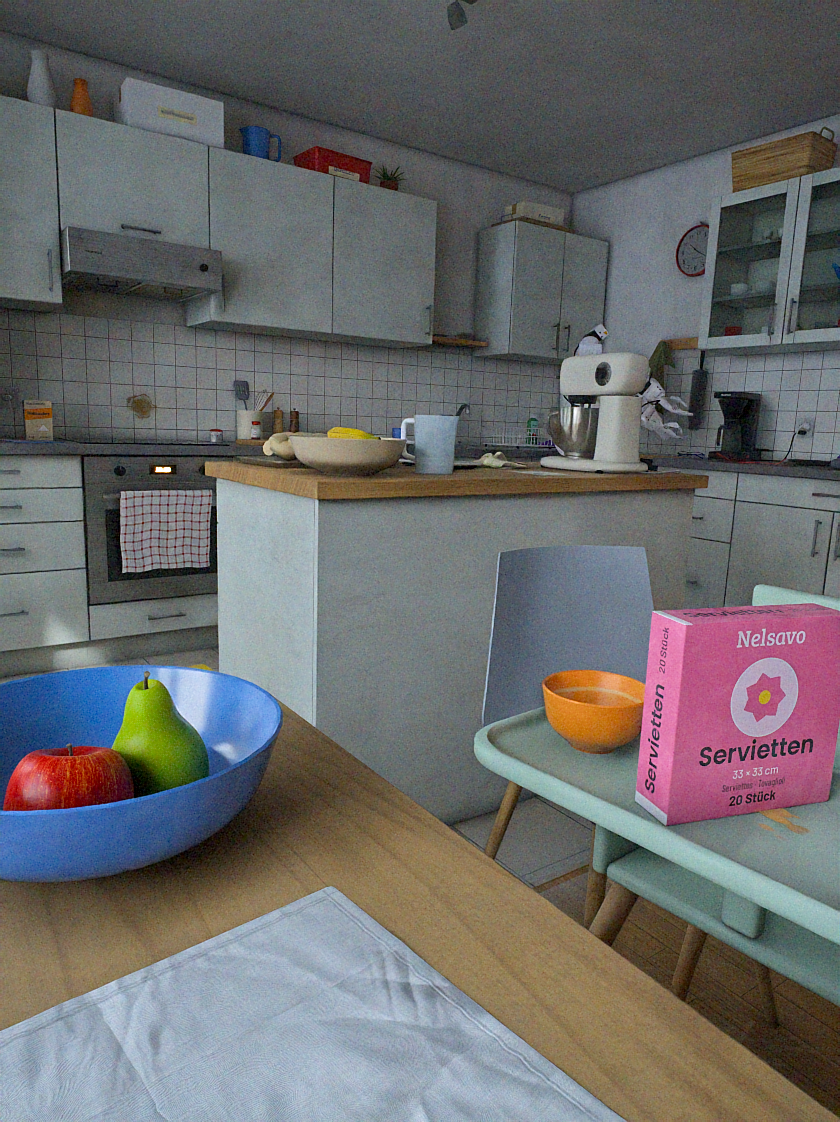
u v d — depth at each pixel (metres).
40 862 0.420
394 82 3.388
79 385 3.427
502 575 1.456
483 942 0.437
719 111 3.567
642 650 1.593
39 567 2.933
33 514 2.890
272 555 1.837
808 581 3.235
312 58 3.191
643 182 4.459
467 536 1.873
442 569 1.845
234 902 0.464
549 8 2.744
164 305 3.586
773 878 0.530
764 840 0.606
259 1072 0.343
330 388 4.140
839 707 0.657
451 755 1.963
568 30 2.891
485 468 2.278
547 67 3.194
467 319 4.593
